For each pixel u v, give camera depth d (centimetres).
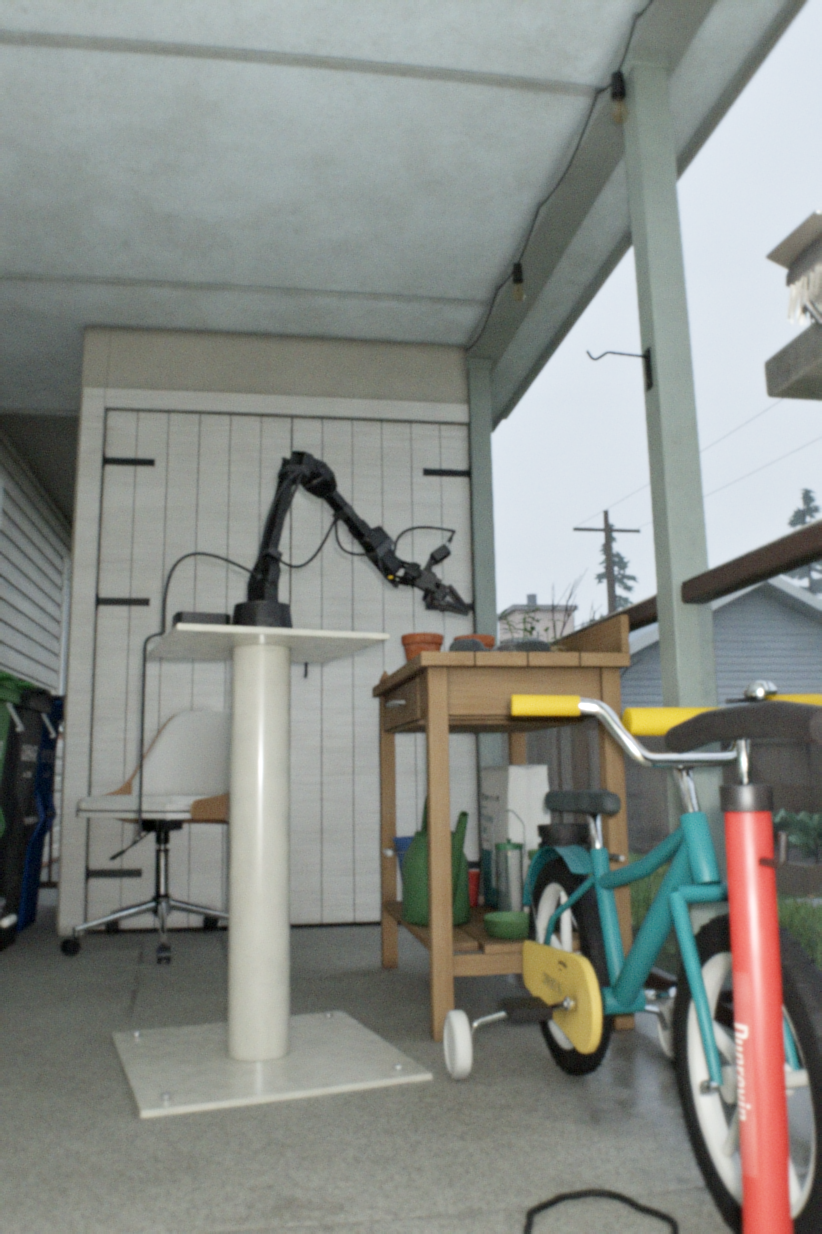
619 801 161.6
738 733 78.7
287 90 250.4
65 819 346.9
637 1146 141.2
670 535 205.4
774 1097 73.2
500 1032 207.9
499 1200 123.9
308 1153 141.0
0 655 494.7
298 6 221.5
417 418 396.3
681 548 205.2
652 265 216.6
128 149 273.1
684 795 132.5
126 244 323.7
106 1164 136.3
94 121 260.4
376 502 388.9
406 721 247.2
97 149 272.6
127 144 270.9
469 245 328.6
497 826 259.7
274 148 274.6
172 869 351.5
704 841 128.1
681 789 133.2
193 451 380.5
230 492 380.0
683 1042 128.0
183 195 296.5
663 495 208.6
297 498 384.0
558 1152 139.9
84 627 360.0
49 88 246.5
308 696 370.8
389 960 279.6
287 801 197.4
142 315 375.0
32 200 296.4
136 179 287.6
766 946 75.3
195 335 388.9
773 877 76.9
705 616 203.3
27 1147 142.2
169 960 287.6
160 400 380.2
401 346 402.6
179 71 242.2
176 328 386.8
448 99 255.0
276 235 320.5
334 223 314.0
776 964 75.4
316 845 361.4
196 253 330.7
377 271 345.3
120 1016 224.2
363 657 376.9
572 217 299.9
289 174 287.2
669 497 206.9
